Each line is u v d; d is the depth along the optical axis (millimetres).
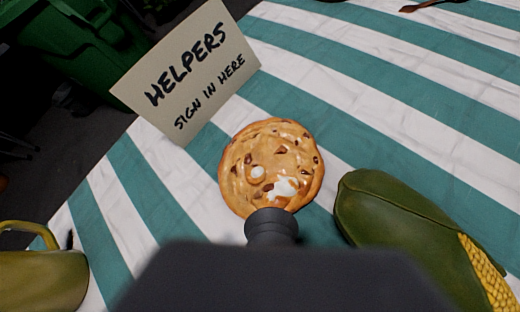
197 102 219
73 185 1303
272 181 168
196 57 199
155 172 227
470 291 82
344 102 204
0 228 155
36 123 1867
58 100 1493
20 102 2263
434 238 92
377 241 104
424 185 155
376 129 185
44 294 149
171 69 188
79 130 1560
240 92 243
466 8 218
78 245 213
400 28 229
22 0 628
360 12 257
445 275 87
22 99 2284
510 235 124
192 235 186
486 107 165
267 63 253
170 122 208
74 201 243
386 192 108
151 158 237
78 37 841
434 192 150
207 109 230
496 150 149
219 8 192
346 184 127
